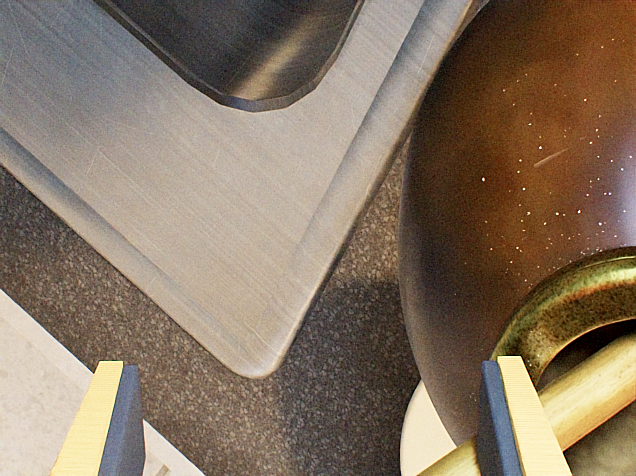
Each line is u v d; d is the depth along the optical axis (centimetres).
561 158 15.2
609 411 15.7
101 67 47.9
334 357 49.0
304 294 47.8
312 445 51.5
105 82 48.1
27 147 51.4
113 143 49.2
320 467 51.8
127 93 47.8
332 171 45.0
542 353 15.2
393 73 42.1
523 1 16.7
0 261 55.5
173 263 50.4
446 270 16.6
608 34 15.3
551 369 21.9
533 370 15.4
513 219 15.6
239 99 45.9
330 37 48.2
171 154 48.1
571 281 14.6
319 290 47.6
